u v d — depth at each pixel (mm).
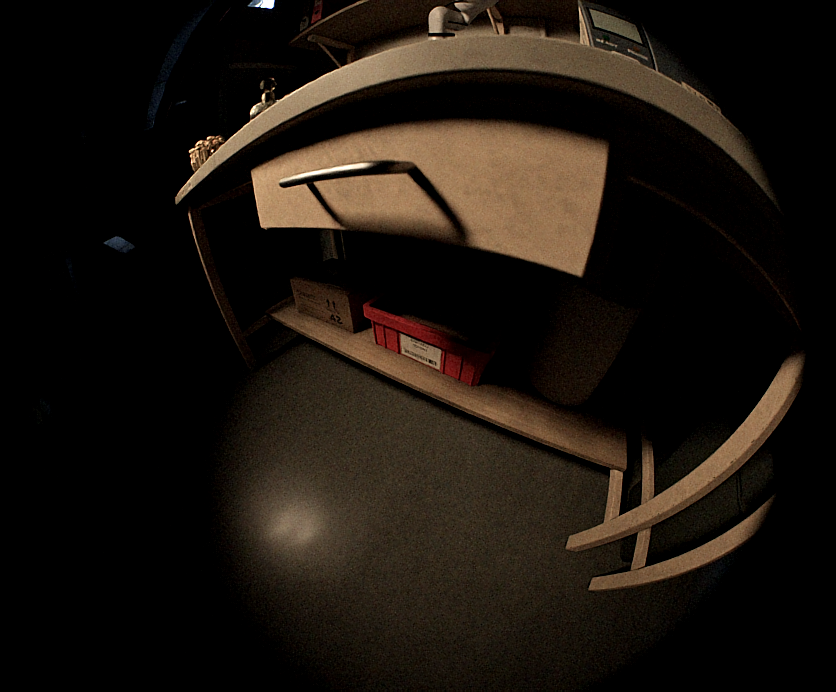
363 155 151
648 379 577
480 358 497
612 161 80
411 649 224
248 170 248
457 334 592
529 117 85
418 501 537
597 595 240
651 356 554
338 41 388
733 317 290
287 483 554
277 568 361
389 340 669
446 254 901
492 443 662
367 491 557
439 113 107
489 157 113
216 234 1623
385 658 201
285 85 675
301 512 494
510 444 654
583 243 112
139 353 968
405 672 165
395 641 243
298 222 231
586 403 517
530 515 478
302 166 183
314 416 740
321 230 1176
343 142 150
